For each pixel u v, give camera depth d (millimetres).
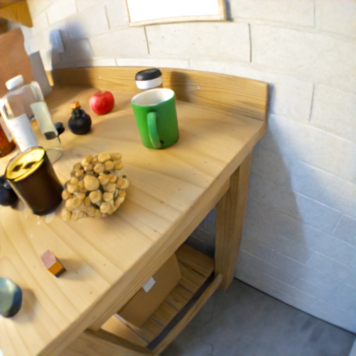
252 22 361
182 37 482
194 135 466
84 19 629
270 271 852
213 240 993
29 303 235
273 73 408
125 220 329
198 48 479
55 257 269
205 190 356
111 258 284
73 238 314
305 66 350
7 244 313
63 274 270
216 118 507
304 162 489
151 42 547
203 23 425
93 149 482
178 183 371
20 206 380
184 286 917
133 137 492
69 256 291
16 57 575
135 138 487
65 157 478
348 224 477
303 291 785
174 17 438
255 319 906
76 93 822
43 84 902
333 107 359
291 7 287
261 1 314
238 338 851
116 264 277
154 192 363
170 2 417
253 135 446
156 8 449
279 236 698
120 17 542
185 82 547
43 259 259
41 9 730
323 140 417
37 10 753
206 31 435
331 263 591
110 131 528
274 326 856
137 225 320
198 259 1006
